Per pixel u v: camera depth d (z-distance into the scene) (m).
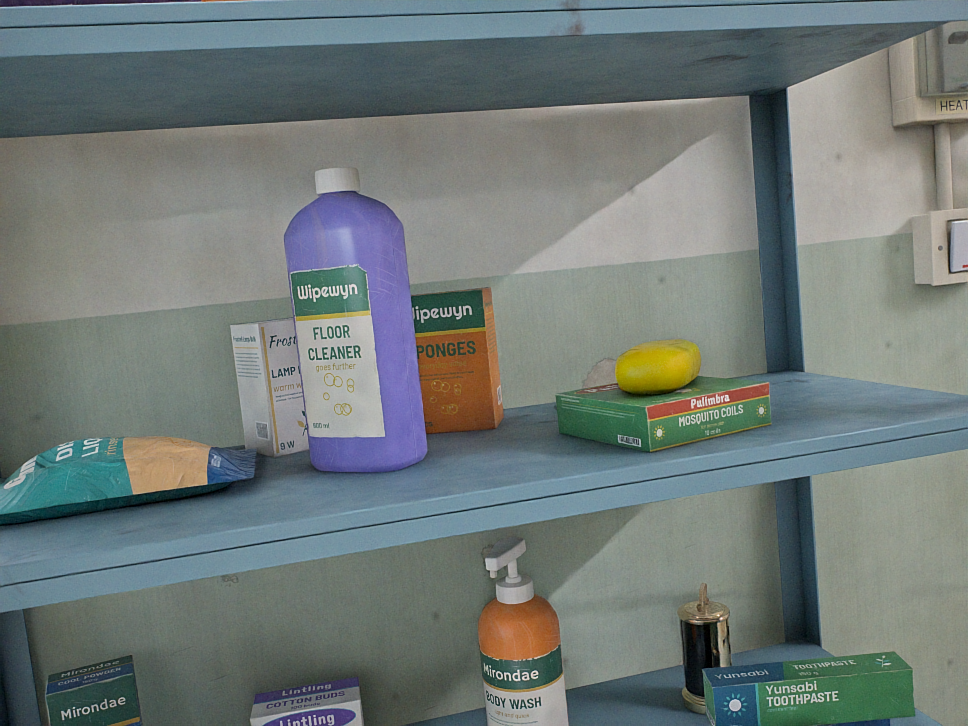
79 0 0.610
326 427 0.678
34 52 0.494
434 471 0.648
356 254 0.645
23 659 0.822
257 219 0.858
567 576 0.965
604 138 0.935
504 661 0.763
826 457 0.637
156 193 0.834
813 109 0.991
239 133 0.848
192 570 0.537
